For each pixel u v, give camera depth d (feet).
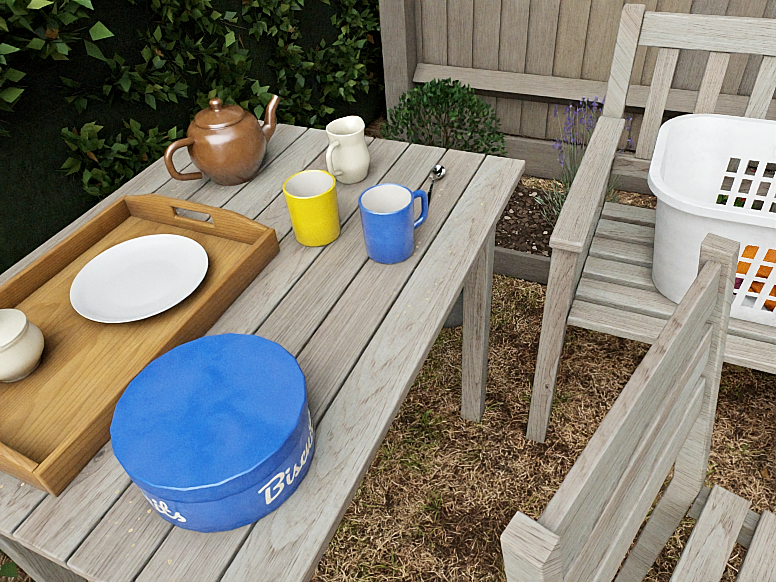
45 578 3.544
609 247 4.482
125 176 4.932
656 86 4.401
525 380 5.405
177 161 3.951
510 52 7.103
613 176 7.444
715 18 4.015
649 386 1.862
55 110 4.319
